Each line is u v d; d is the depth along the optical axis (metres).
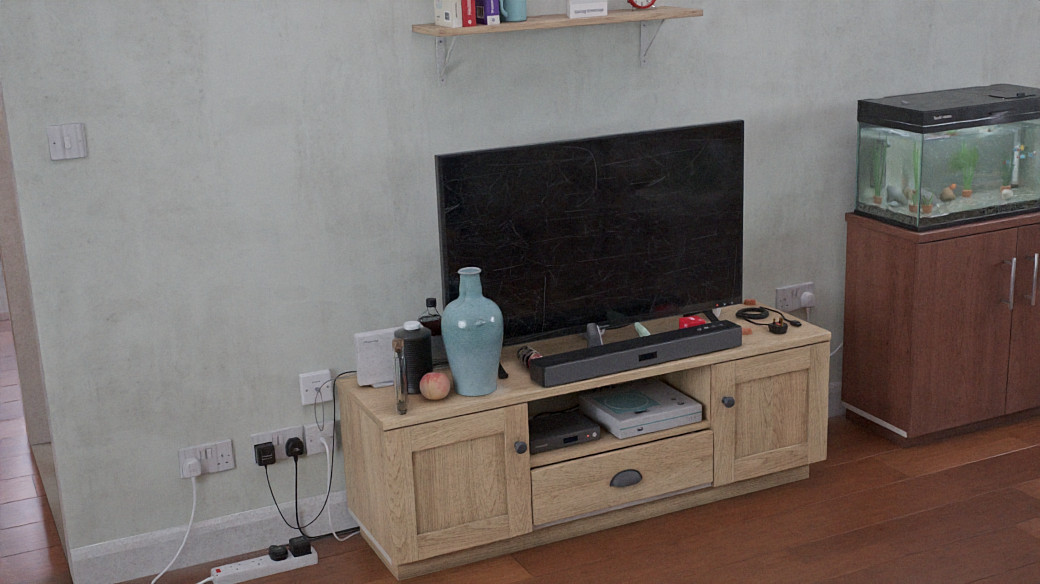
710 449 3.842
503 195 3.613
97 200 3.353
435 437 3.444
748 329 3.930
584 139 3.679
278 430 3.707
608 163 3.729
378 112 3.615
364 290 3.723
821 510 3.877
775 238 4.293
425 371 3.540
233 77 3.424
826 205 4.350
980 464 4.146
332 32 3.507
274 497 3.759
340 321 3.715
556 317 3.778
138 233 3.417
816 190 4.317
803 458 4.003
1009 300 4.217
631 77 3.924
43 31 3.203
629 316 3.884
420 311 3.813
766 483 4.028
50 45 3.217
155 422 3.557
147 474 3.583
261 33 3.427
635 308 3.886
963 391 4.279
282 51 3.462
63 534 3.902
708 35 4.002
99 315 3.425
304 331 3.676
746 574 3.527
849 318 4.416
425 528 3.506
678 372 3.961
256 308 3.601
